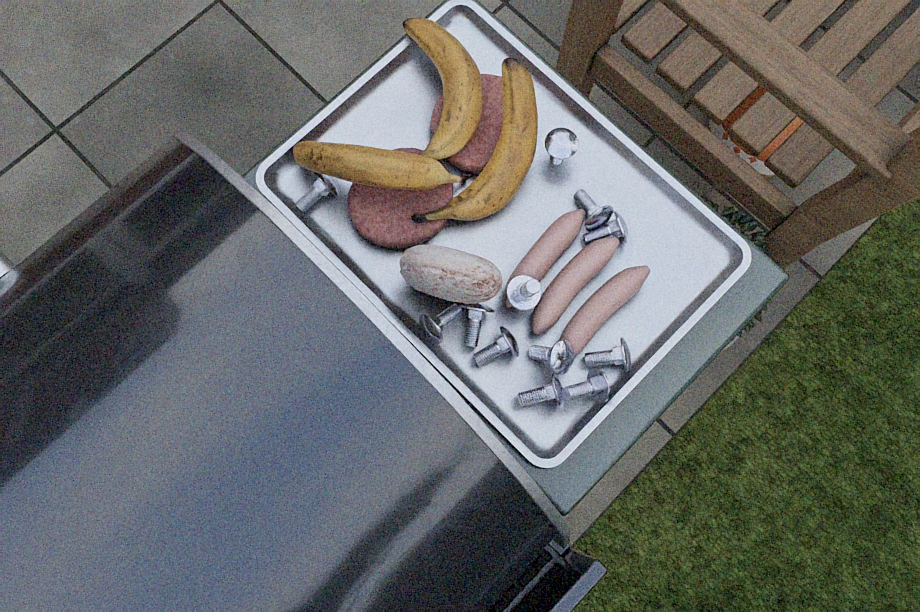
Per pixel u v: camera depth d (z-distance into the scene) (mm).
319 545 442
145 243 487
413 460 456
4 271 596
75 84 1675
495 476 479
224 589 429
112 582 420
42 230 1596
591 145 719
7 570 418
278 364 444
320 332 448
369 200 684
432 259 599
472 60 689
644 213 703
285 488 438
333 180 709
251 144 1645
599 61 1264
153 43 1700
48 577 416
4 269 597
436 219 676
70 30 1706
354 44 1703
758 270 693
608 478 1484
